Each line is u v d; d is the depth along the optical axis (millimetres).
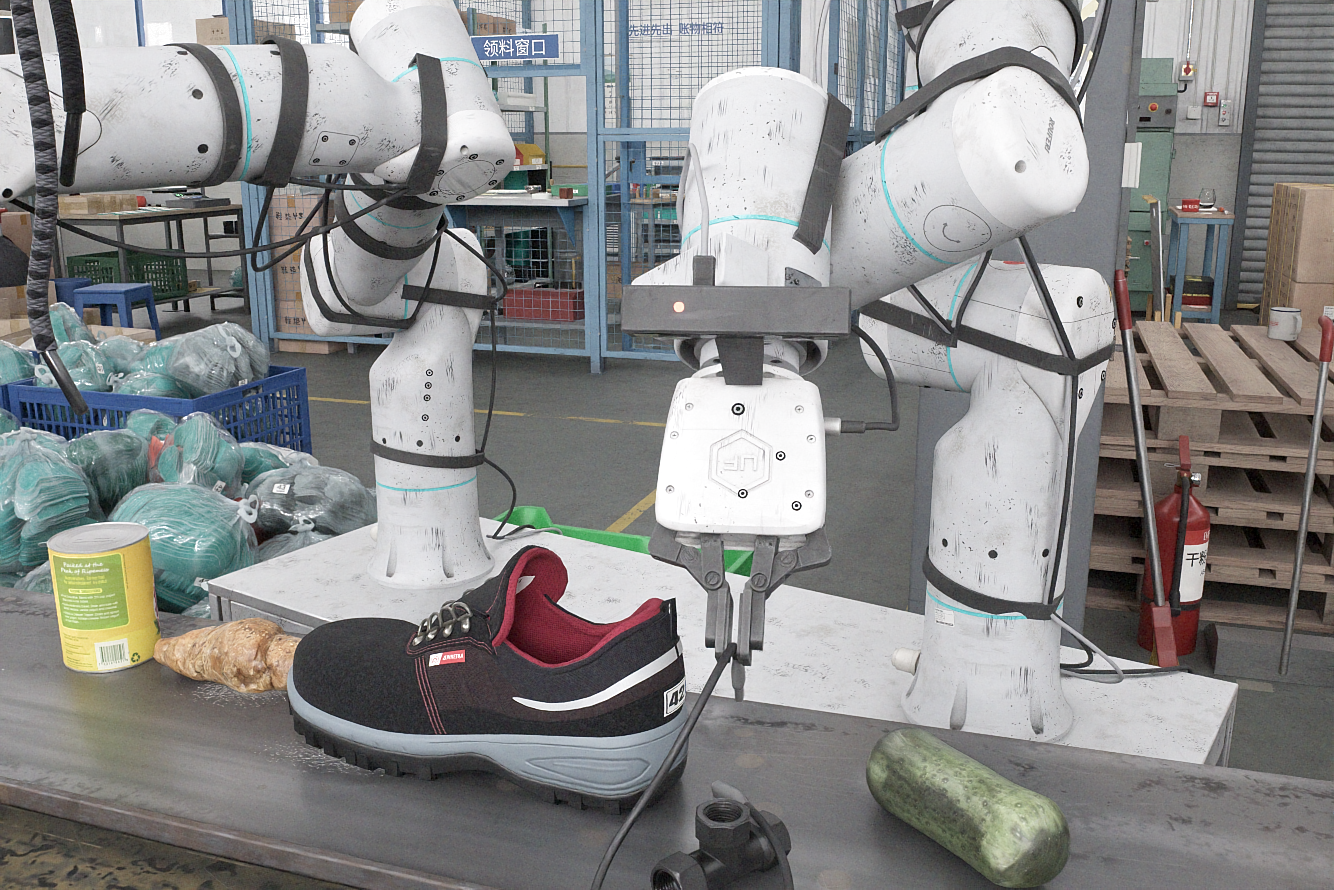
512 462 4445
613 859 698
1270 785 772
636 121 9562
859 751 822
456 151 1005
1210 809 745
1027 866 645
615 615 1377
